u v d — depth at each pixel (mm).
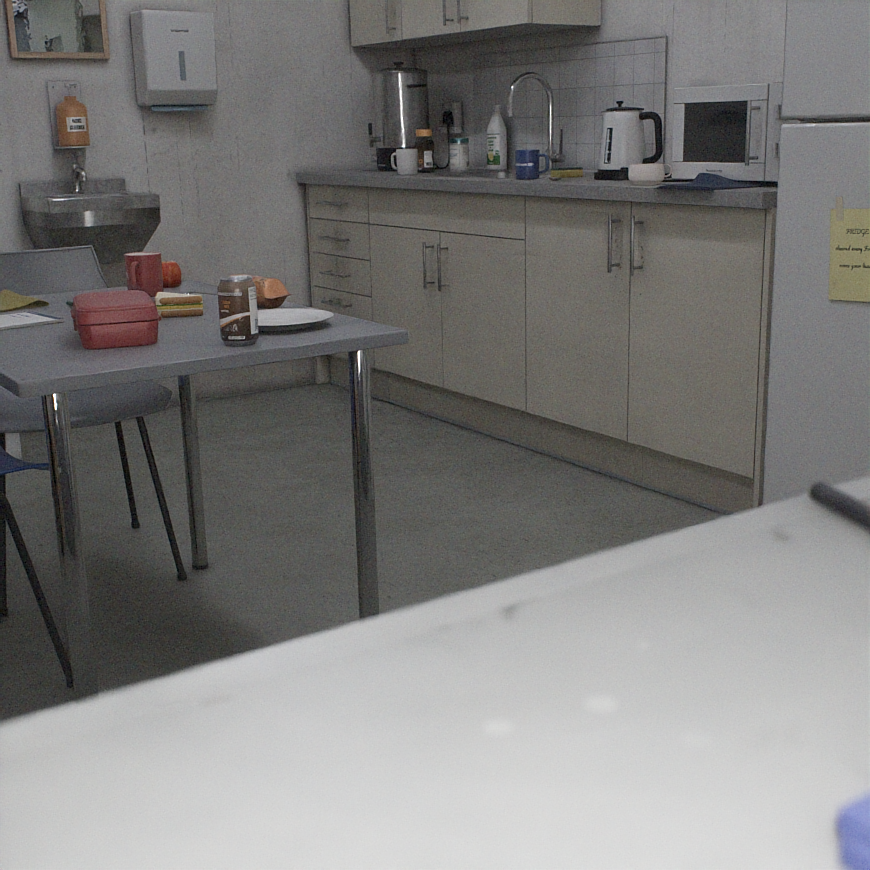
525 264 3828
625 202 3395
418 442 4186
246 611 2752
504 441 4173
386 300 4579
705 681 366
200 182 4732
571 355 3706
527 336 3877
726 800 302
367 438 2198
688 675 370
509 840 287
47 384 1792
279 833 292
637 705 352
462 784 312
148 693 371
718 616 414
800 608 419
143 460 4040
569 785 310
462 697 359
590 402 3666
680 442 3366
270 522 3371
